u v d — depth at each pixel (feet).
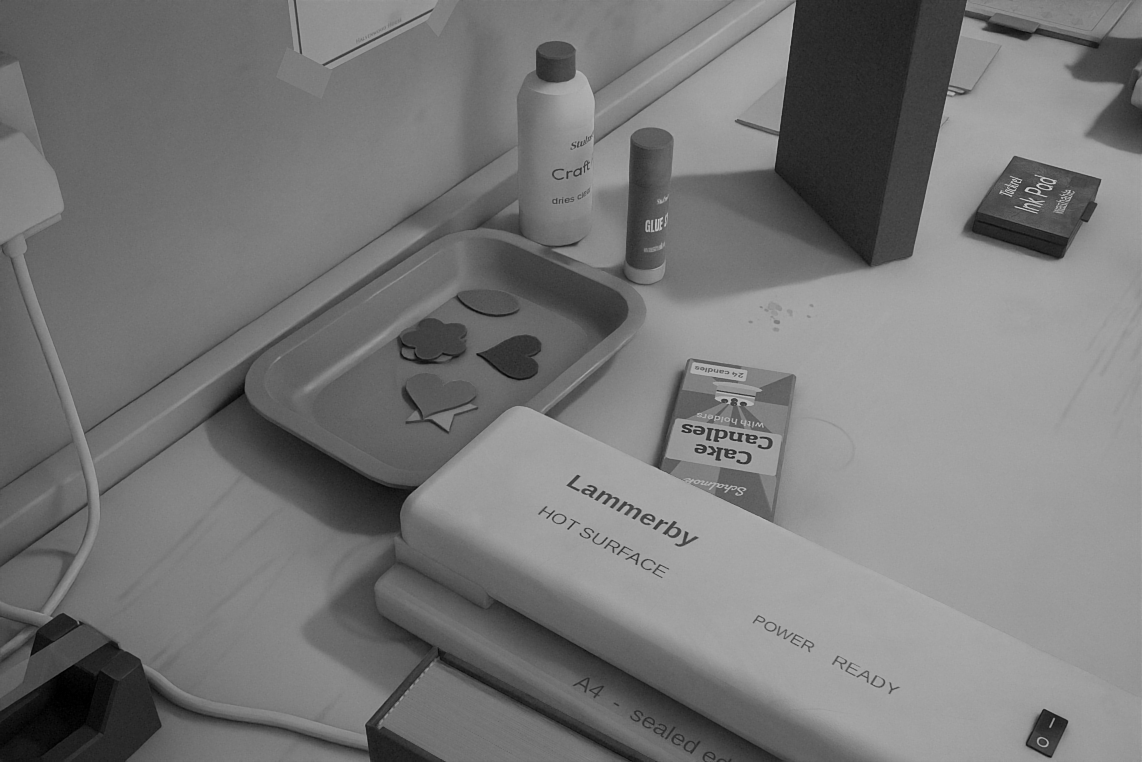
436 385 2.679
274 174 2.659
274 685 2.122
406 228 3.050
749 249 3.132
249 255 2.688
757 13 4.086
